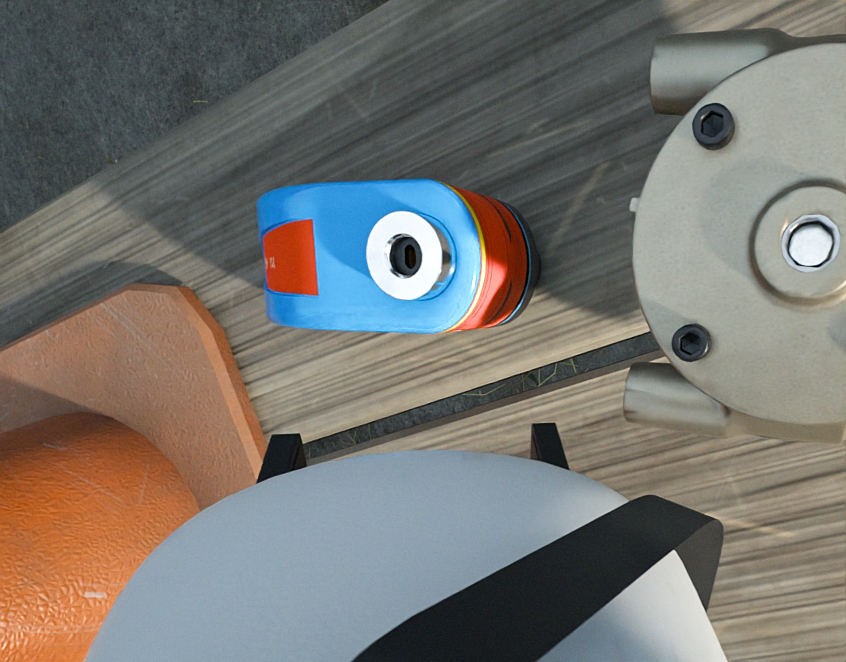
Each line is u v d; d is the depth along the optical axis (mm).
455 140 234
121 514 266
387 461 82
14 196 1122
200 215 273
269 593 63
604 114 218
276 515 73
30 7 1030
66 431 279
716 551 98
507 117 227
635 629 67
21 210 1124
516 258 199
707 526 95
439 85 232
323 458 282
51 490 253
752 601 238
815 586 230
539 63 220
